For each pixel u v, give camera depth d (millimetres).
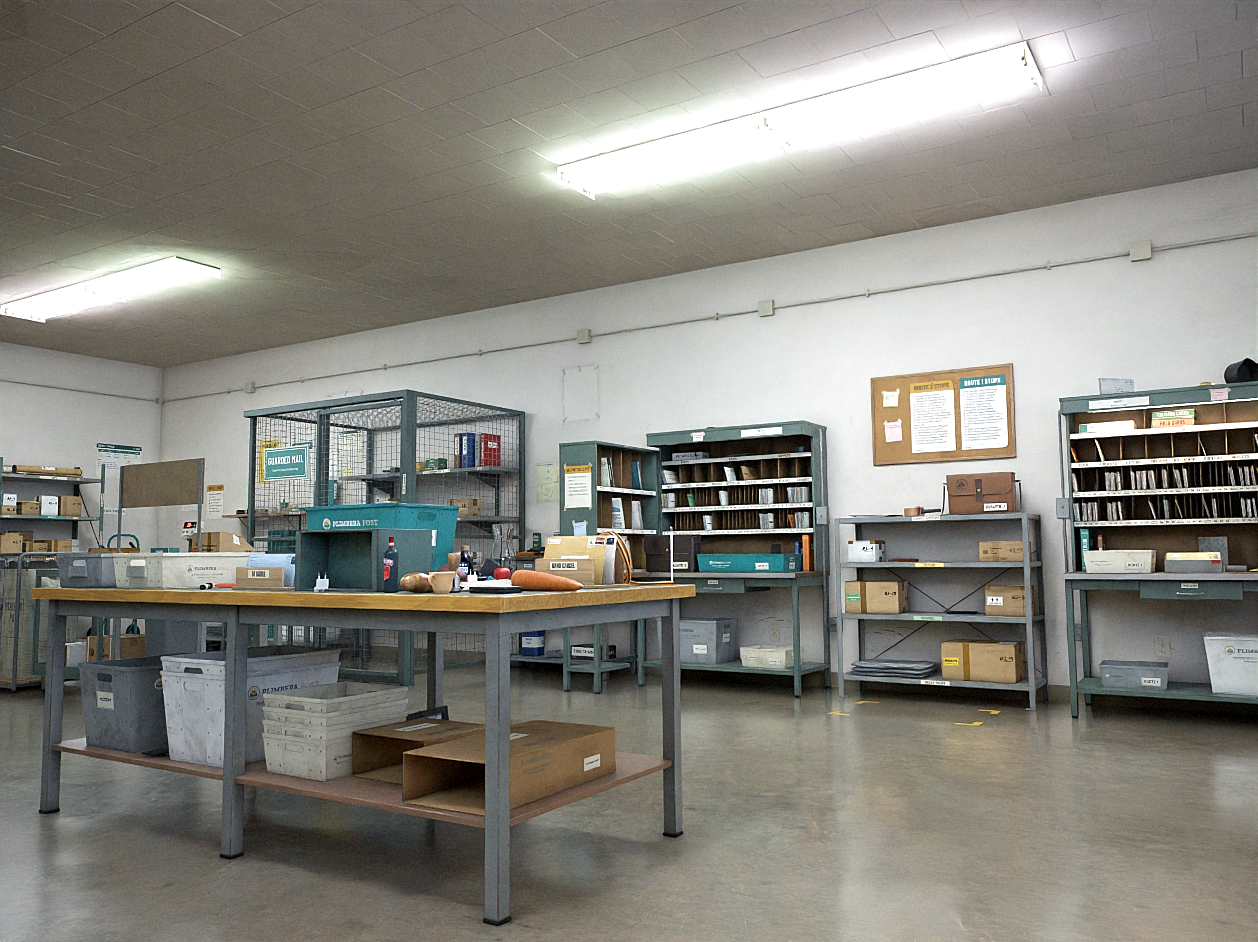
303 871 2832
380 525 3511
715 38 4100
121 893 2659
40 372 9927
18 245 6706
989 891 2612
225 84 4460
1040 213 6145
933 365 6436
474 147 5169
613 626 7618
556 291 7997
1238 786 3747
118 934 2368
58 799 3538
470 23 3968
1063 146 5226
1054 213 6101
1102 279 5929
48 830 3287
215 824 3342
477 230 6485
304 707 2964
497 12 3890
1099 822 3267
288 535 7870
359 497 9217
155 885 2722
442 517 3676
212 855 2993
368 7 3846
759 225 6435
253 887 2698
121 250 6835
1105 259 5928
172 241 6650
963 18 3964
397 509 3482
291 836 3190
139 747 3397
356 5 3832
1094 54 4261
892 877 2732
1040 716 5382
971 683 5758
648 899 2575
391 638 8872
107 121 4824
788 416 6958
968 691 6174
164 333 9350
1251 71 4425
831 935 2321
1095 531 5835
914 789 3747
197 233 6491
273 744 3027
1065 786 3773
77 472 9755
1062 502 5738
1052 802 3534
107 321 8863
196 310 8499
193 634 6251
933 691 6288
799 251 6997
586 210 6127
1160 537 5651
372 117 4807
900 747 4559
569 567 2963
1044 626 5925
